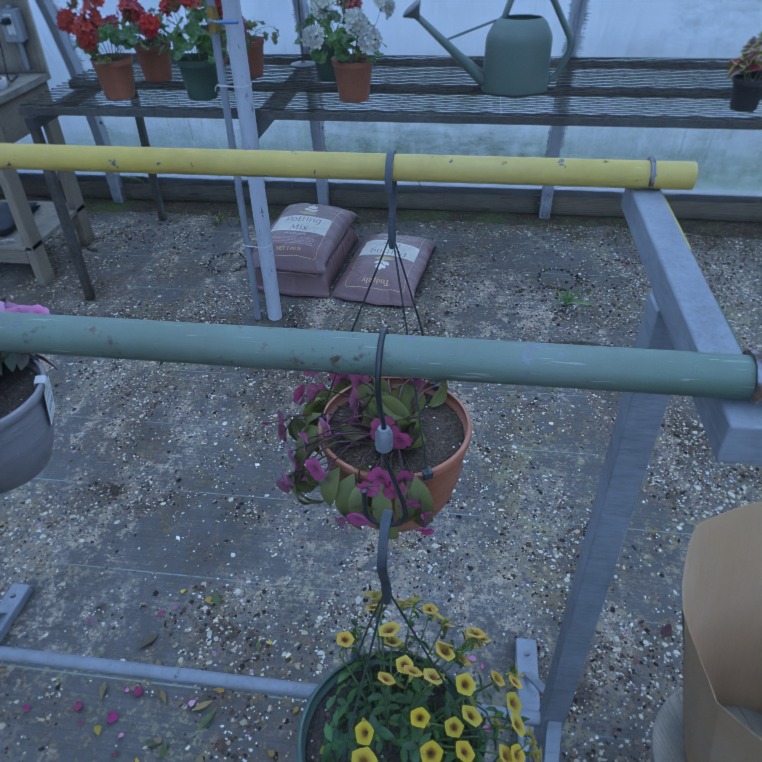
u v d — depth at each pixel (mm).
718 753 978
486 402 2414
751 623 1205
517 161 802
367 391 1151
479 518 1991
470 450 2220
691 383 478
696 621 1140
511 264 3229
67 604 1786
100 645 1690
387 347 503
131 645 1688
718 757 988
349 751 881
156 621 1741
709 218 3562
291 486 1068
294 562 1879
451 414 1142
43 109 2508
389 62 2945
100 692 1587
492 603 1763
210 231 3587
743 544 1129
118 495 2093
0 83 2794
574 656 1053
